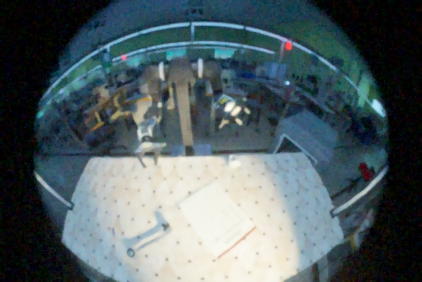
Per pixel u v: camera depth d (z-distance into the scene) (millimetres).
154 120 557
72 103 1366
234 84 1686
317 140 861
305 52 3531
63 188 902
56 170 1079
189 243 366
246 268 287
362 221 228
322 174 1409
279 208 469
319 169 781
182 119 701
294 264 257
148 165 633
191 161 670
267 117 2525
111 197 457
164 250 332
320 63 3697
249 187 559
